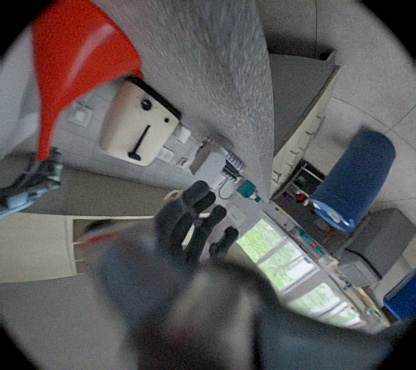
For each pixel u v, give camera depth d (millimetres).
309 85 279
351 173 405
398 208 334
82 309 447
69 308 379
